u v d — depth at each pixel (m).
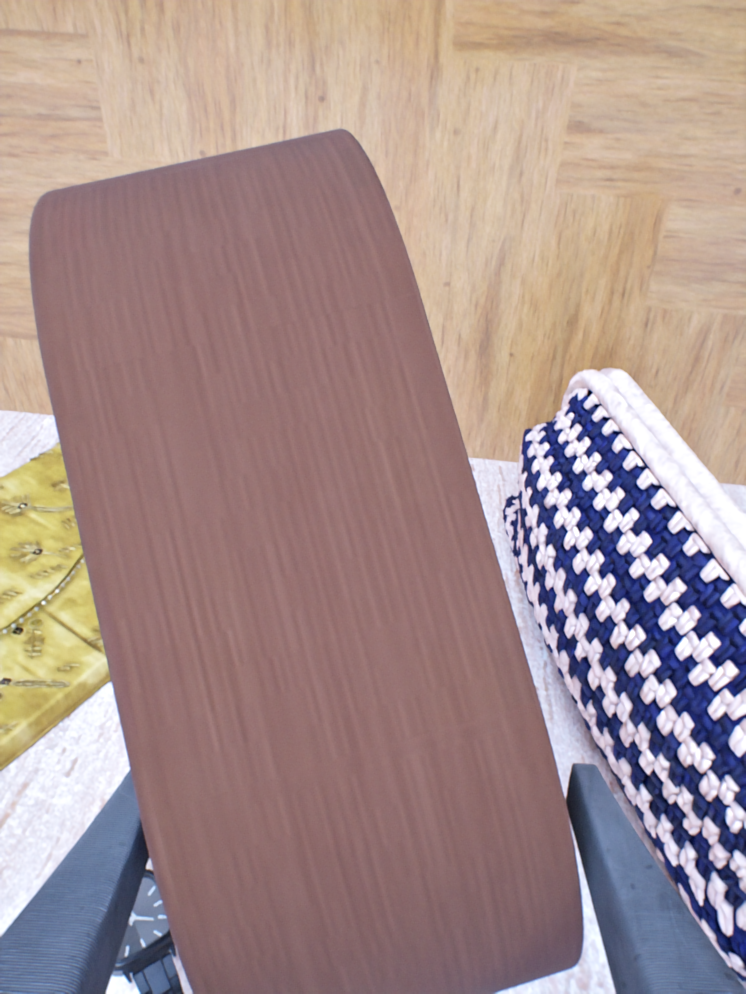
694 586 0.329
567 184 0.458
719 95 0.421
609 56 0.416
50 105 0.466
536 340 0.520
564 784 0.393
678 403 0.536
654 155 0.443
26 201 0.504
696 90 0.421
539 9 0.407
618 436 0.388
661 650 0.332
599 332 0.511
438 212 0.477
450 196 0.470
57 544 0.474
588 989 0.325
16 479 0.517
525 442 0.459
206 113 0.458
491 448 0.576
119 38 0.440
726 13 0.399
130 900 0.111
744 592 0.309
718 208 0.456
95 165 0.485
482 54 0.423
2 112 0.472
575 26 0.410
